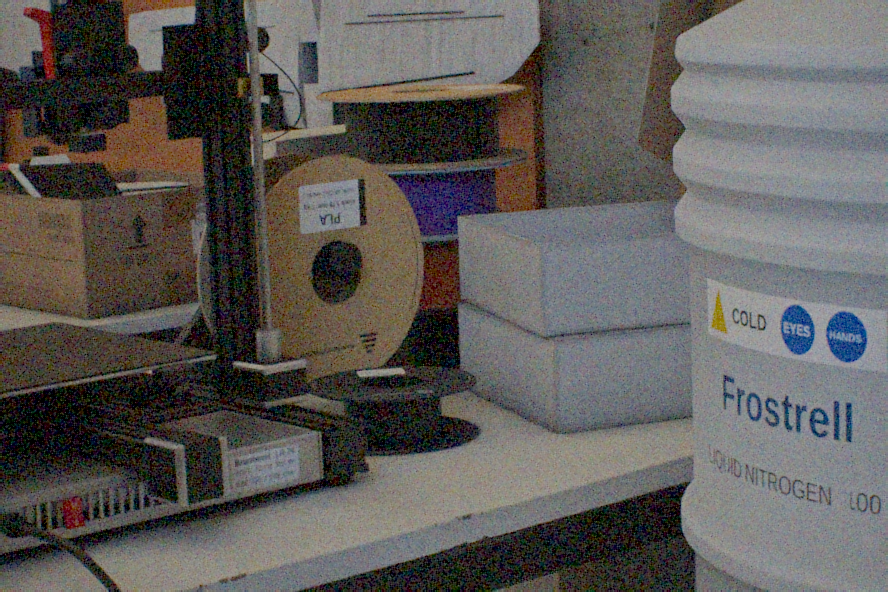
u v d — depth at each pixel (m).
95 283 2.401
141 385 1.596
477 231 1.868
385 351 1.866
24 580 1.361
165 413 1.637
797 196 1.203
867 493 1.203
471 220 1.922
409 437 1.709
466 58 2.234
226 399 1.682
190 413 1.635
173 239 2.470
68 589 1.338
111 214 2.408
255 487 1.524
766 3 1.299
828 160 1.191
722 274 1.298
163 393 1.595
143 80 1.631
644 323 1.751
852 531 1.214
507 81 2.277
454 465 1.637
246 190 1.653
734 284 1.283
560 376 1.723
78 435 1.515
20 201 2.477
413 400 1.674
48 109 1.650
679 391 1.764
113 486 1.443
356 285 1.841
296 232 1.789
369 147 1.969
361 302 1.843
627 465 1.614
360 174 1.830
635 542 1.607
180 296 2.483
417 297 1.885
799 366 1.232
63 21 1.604
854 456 1.206
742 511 1.299
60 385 1.515
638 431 1.728
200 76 1.657
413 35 2.308
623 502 1.595
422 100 1.918
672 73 1.959
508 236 1.788
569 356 1.724
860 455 1.203
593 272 1.731
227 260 1.662
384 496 1.549
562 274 1.723
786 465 1.251
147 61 2.771
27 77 1.636
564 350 1.722
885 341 1.181
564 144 2.231
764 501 1.274
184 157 2.839
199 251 1.801
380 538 1.437
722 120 1.259
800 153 1.210
